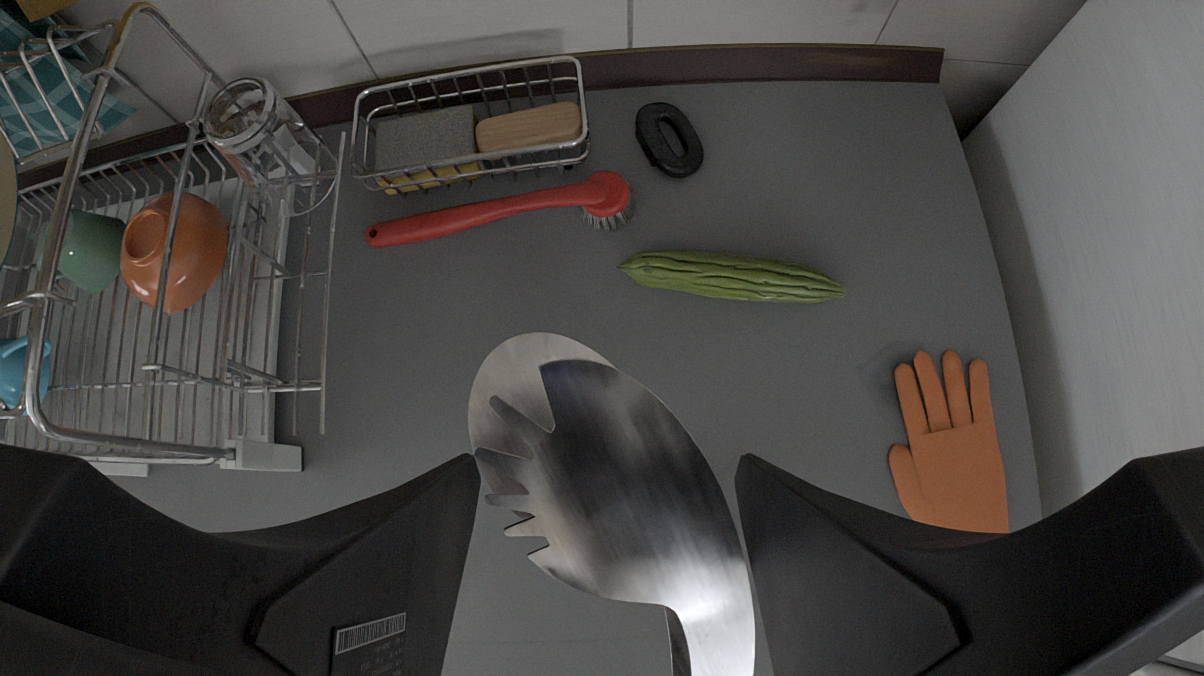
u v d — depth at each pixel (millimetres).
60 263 412
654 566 122
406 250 510
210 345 489
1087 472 432
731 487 446
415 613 94
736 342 477
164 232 414
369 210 522
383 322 492
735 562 127
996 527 417
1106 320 407
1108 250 398
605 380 115
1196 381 308
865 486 441
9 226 280
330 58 487
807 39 517
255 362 483
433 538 106
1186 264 314
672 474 119
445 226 492
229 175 543
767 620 113
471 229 513
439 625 107
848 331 476
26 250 537
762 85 544
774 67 538
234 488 456
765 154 523
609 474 117
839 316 480
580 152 529
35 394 206
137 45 408
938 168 515
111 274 457
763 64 536
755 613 418
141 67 436
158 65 440
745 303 486
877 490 439
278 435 468
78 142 240
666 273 461
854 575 74
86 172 452
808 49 525
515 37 497
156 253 412
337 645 65
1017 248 532
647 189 517
